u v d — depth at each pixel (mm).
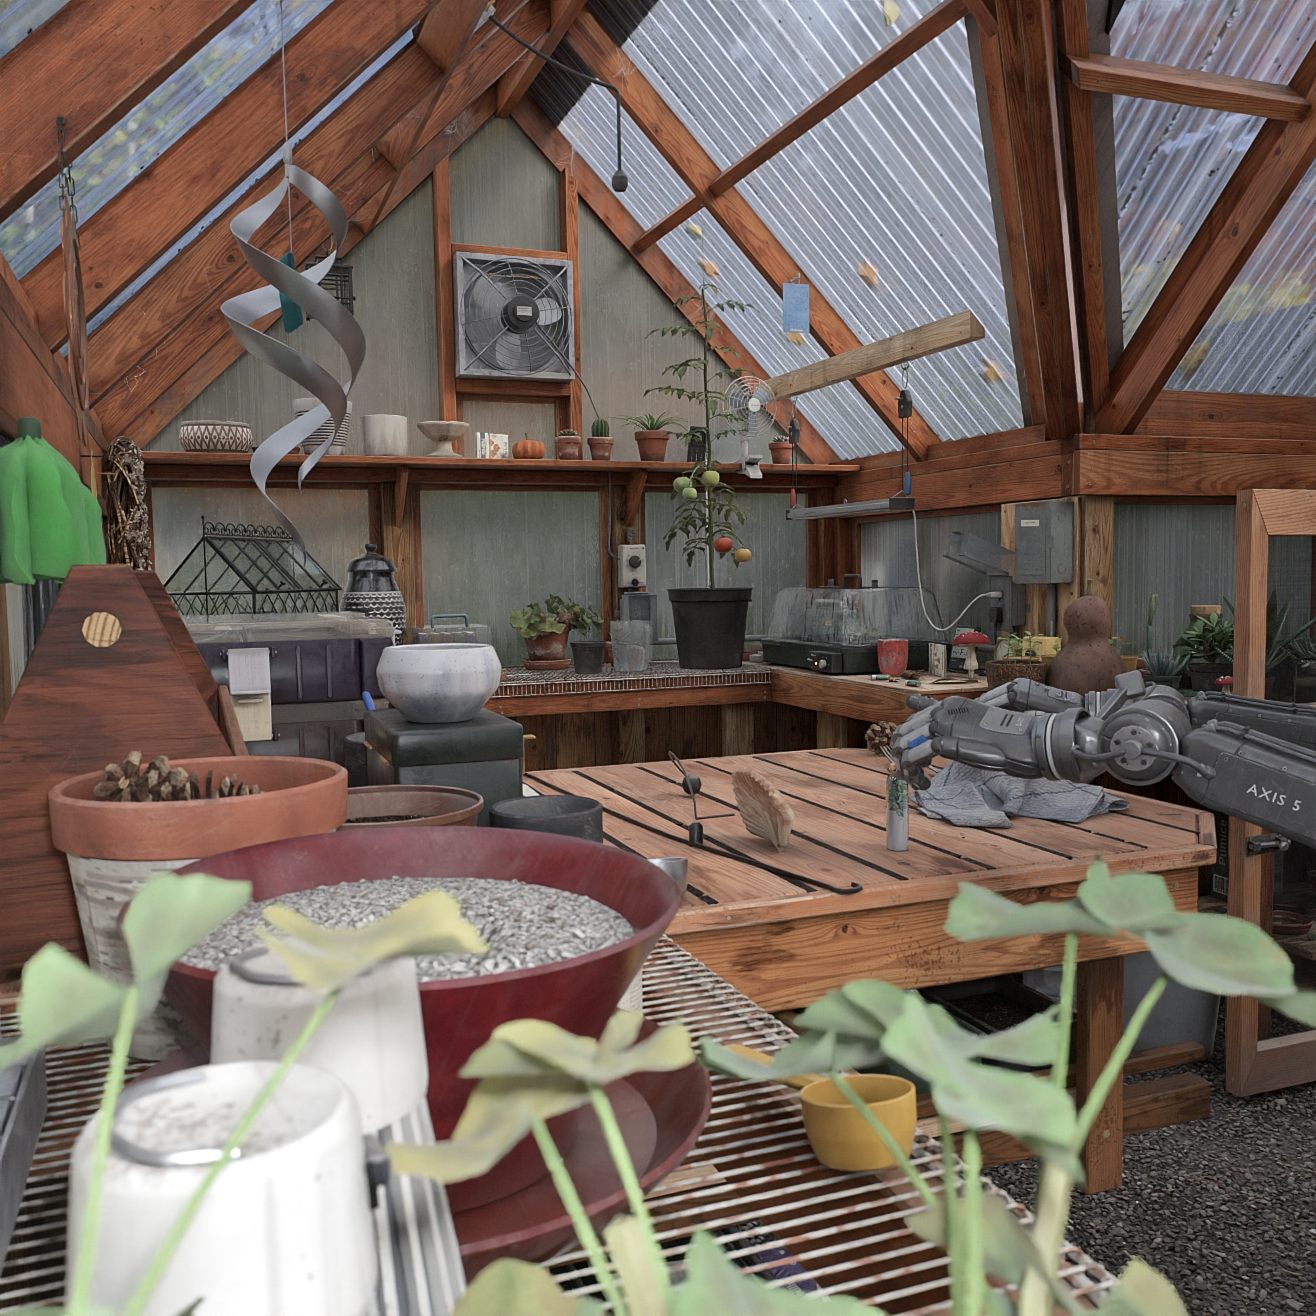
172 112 1621
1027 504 3018
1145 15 2284
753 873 1124
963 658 3254
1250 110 2403
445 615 3429
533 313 3540
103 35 1115
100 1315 82
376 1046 355
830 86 2738
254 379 3475
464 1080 503
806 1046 282
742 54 2879
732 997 815
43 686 849
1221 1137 2292
